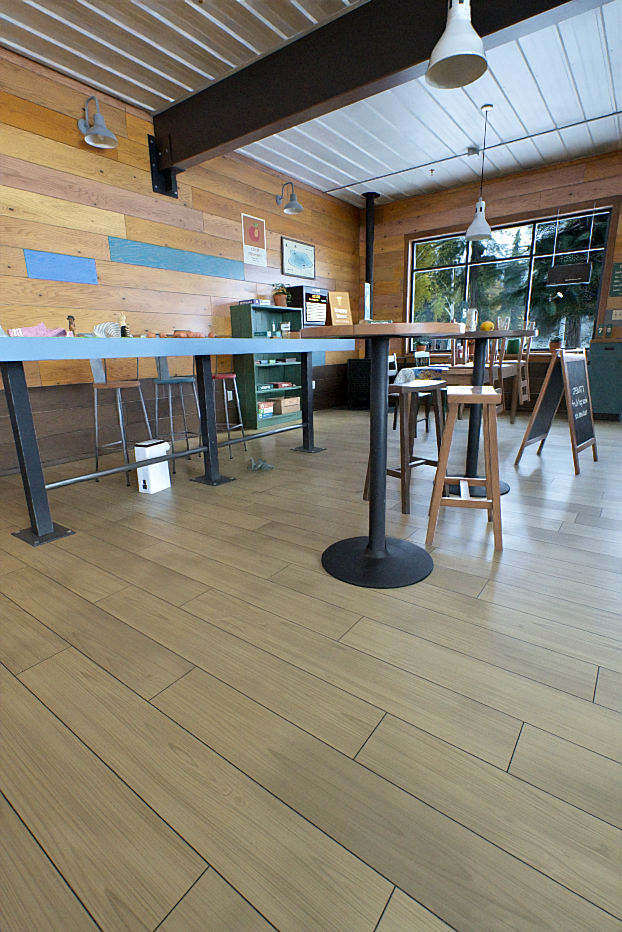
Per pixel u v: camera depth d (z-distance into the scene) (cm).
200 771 106.8
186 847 90.5
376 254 740.8
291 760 109.0
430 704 125.1
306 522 258.2
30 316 373.0
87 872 86.5
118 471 280.4
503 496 294.3
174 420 502.5
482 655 144.3
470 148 525.2
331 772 105.7
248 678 136.6
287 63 339.0
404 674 136.7
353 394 740.5
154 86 388.5
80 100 381.3
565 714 120.6
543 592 179.9
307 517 265.8
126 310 439.7
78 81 378.1
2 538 245.8
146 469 312.7
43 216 370.7
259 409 565.4
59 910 80.7
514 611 167.6
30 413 233.6
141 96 403.2
